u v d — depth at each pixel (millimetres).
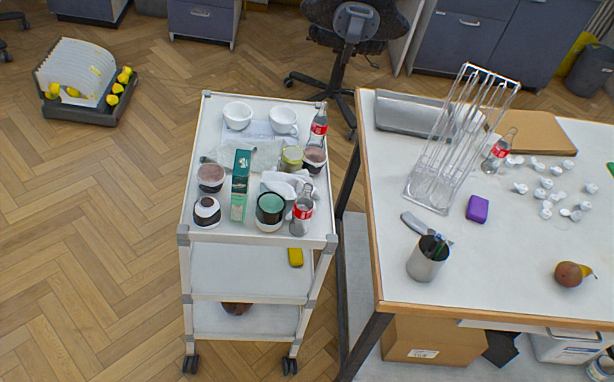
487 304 1143
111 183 2288
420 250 1183
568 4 2944
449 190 1395
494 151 1415
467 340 1582
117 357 1741
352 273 1915
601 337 1240
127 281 1953
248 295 1386
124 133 2533
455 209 1346
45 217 2097
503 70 3313
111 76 2679
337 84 2832
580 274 1174
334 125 2872
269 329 1628
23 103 2562
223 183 1269
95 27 3165
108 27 3176
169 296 1938
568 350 1682
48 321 1789
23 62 2796
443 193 1383
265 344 1866
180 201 2282
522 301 1166
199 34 3124
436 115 1643
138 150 2465
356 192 2517
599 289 1232
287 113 1458
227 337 1592
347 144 2771
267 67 3176
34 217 2088
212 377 1748
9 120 2460
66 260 1972
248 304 1591
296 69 3216
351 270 1924
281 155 1267
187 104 2780
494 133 1525
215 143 1369
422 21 3188
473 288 1168
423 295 1131
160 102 2753
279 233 1186
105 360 1727
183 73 2978
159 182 2341
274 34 3481
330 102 3024
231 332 1599
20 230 2033
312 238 1192
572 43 3147
